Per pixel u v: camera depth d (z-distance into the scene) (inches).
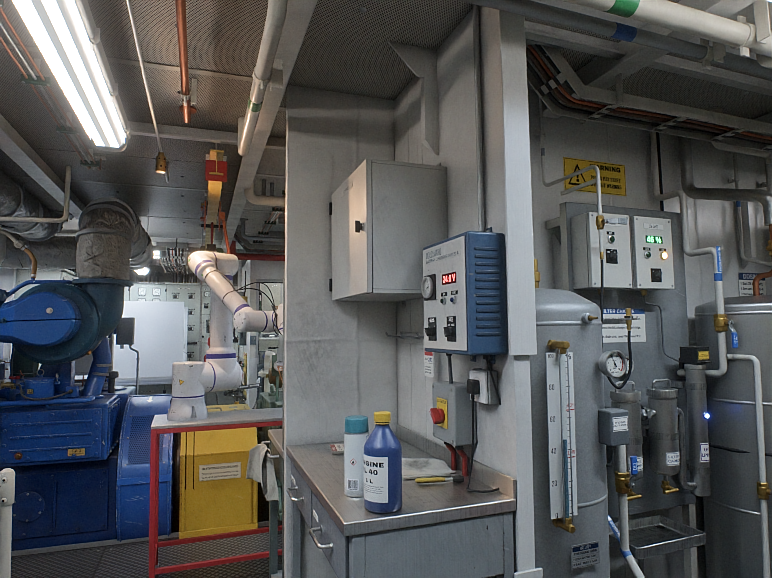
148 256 172.91
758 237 96.97
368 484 47.16
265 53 56.48
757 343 72.96
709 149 94.24
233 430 135.46
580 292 74.75
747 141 85.01
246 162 103.11
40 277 203.32
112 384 139.95
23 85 77.54
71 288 115.24
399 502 47.29
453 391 57.21
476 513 48.62
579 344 58.43
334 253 76.48
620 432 57.74
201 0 58.31
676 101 85.60
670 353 79.78
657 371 78.60
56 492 119.66
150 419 131.28
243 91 81.12
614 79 69.52
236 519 129.79
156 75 75.48
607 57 67.18
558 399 56.25
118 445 136.28
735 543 73.72
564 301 59.25
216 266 103.24
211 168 95.33
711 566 77.97
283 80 69.27
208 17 61.57
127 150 106.79
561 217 76.02
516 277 51.75
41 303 106.01
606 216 72.48
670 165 90.47
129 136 83.39
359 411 78.94
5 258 168.99
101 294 118.14
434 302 58.18
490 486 54.05
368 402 79.53
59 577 104.92
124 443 124.88
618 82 68.02
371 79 77.73
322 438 76.69
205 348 278.29
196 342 273.79
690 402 74.89
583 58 71.84
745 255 94.13
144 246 156.79
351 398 78.67
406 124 79.73
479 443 57.28
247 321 90.92
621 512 64.81
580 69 74.76
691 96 83.69
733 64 60.20
